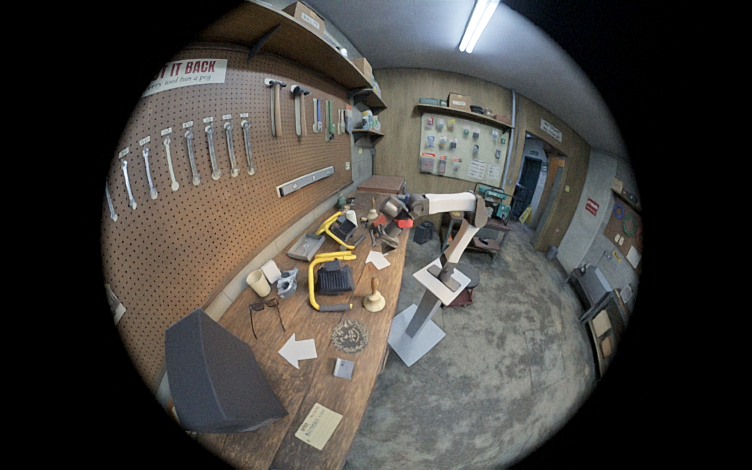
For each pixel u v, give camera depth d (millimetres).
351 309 527
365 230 990
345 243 873
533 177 2735
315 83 627
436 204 470
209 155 282
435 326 1219
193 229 288
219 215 397
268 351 345
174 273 204
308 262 735
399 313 1385
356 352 390
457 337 1096
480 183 1764
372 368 345
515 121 1128
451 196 465
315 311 511
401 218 517
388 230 554
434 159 1957
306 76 528
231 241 471
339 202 1256
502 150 1483
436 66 1027
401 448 297
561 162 1558
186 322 139
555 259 1746
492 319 1169
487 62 539
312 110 730
